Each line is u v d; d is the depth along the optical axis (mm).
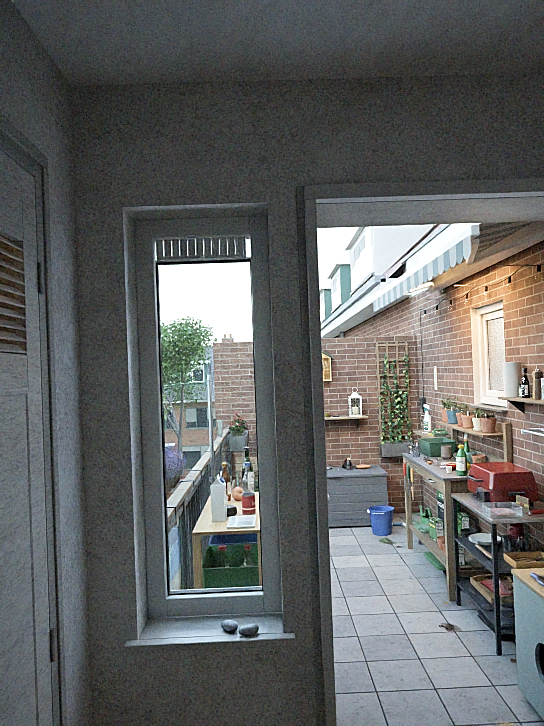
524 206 1656
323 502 1501
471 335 4639
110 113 1554
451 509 3912
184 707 1538
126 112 1555
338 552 5052
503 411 3990
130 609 1539
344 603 3943
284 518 1549
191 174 1556
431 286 4686
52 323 1317
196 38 1356
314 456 1534
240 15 1275
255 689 1542
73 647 1410
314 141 1564
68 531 1406
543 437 3478
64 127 1489
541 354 3463
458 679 2933
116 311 1548
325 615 1497
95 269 1548
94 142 1553
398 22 1324
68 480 1420
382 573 4492
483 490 3448
